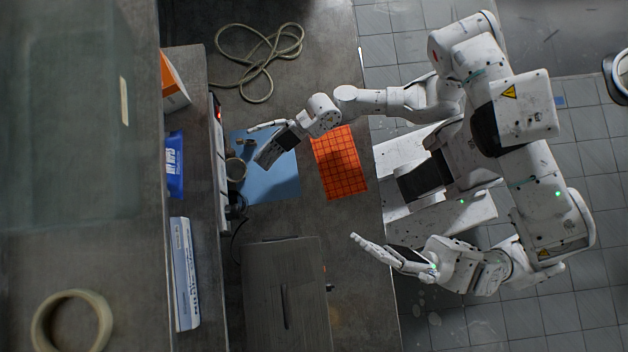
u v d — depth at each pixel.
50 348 0.500
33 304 0.520
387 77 2.405
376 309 1.308
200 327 0.820
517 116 0.731
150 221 0.539
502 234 2.244
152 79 0.574
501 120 0.743
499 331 2.153
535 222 0.842
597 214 2.264
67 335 0.513
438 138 1.240
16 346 0.510
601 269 2.211
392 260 0.762
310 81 1.444
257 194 1.369
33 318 0.494
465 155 1.056
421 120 1.230
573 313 2.170
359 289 1.319
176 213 0.861
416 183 1.573
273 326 1.022
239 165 1.350
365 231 1.352
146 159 0.554
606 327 2.157
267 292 1.037
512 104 0.736
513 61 2.426
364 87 1.557
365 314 1.305
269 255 1.053
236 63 1.456
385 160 1.928
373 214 1.362
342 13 1.492
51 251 0.532
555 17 2.479
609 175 2.304
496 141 0.855
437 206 1.890
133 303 0.520
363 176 1.383
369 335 1.293
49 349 0.497
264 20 1.486
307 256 1.053
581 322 2.161
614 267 2.213
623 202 2.277
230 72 1.450
